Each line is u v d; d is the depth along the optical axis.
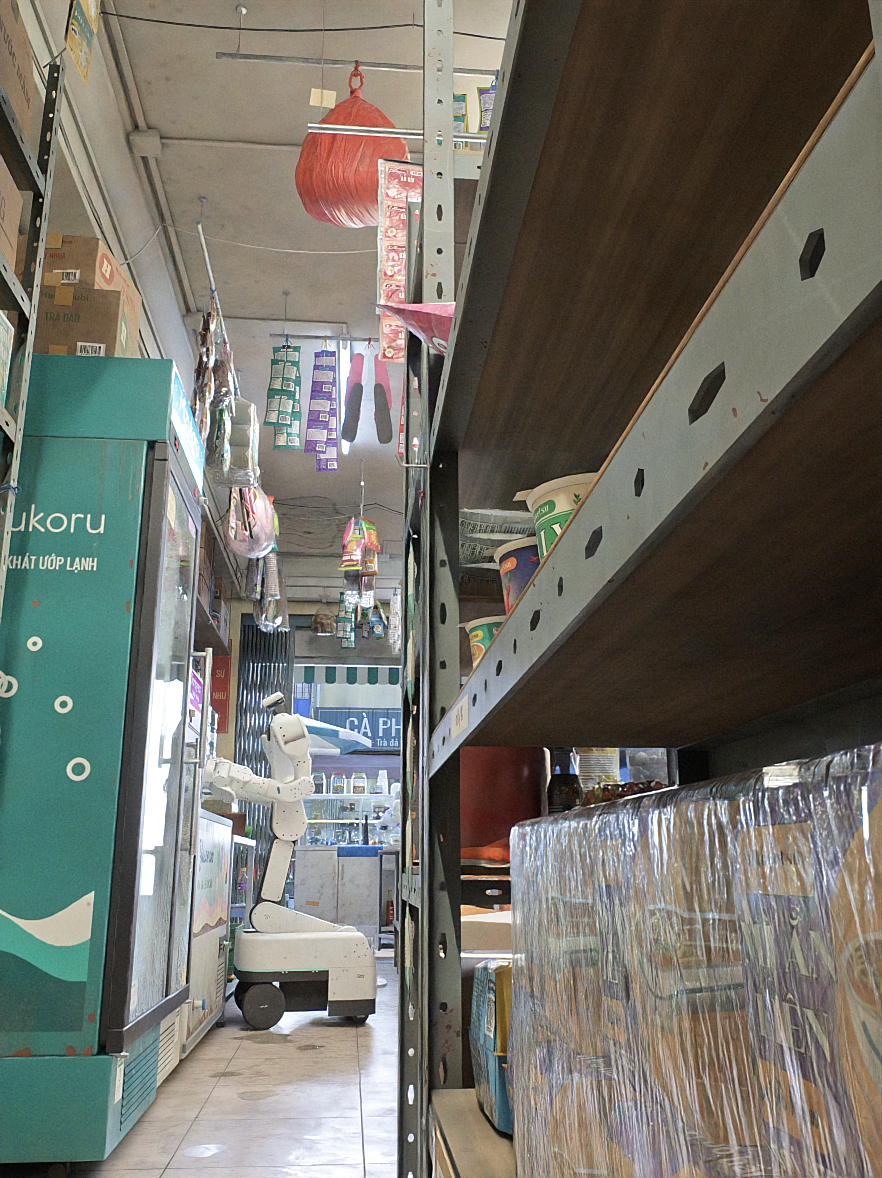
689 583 0.479
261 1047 3.800
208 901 3.753
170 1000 2.925
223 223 3.693
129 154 3.284
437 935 1.071
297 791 4.463
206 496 5.815
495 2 2.749
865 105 0.171
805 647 0.618
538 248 0.824
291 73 2.995
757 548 0.426
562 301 0.901
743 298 0.223
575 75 0.644
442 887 1.125
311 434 3.959
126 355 2.866
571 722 0.939
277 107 3.129
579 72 0.641
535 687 0.756
